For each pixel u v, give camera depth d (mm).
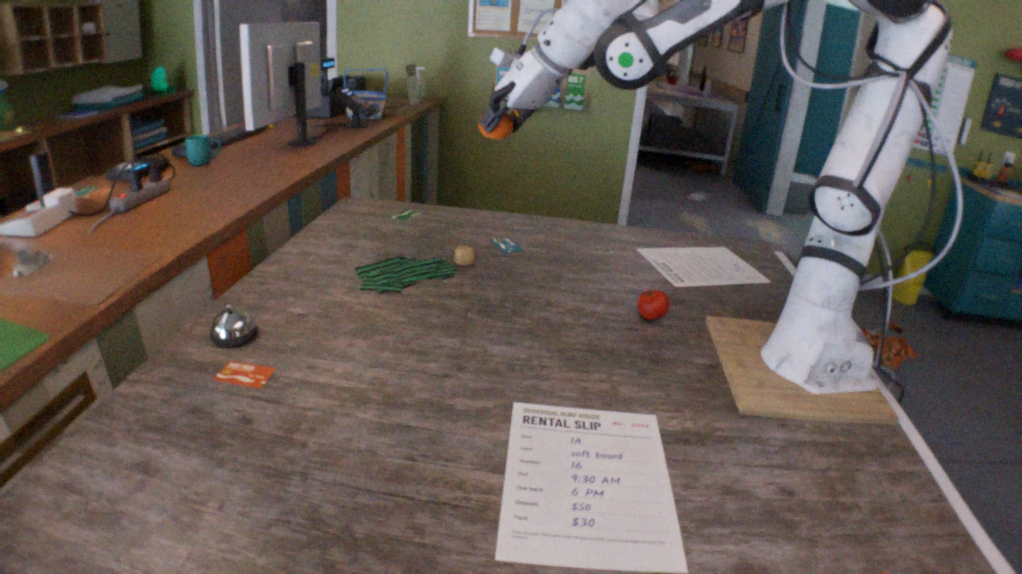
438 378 848
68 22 2499
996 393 2278
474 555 560
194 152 1601
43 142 2260
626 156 3278
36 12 2278
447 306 1057
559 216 3501
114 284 889
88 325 787
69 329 750
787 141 4428
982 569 517
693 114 7952
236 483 614
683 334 1019
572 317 1052
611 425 771
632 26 708
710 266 1326
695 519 618
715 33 6845
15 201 2207
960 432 2005
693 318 1079
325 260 1206
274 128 2193
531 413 786
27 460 678
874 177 665
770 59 4649
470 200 3527
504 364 895
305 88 1868
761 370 890
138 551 499
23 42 2332
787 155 4480
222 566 506
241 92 3787
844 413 785
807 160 4774
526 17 2980
